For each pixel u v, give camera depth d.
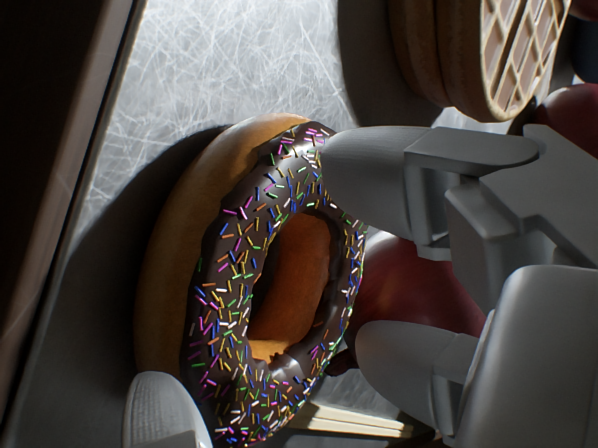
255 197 0.205
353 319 0.312
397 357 0.201
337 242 0.257
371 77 0.318
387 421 0.451
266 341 0.254
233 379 0.209
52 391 0.197
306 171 0.223
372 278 0.308
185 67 0.210
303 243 0.260
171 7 0.199
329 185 0.190
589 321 0.102
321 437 0.375
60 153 0.180
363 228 0.266
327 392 0.366
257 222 0.206
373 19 0.305
